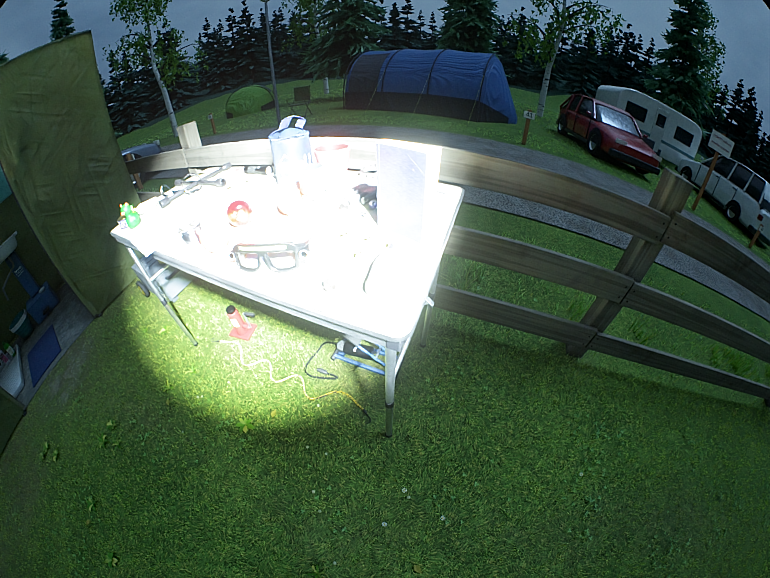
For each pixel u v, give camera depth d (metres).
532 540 0.587
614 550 0.467
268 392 1.022
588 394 0.961
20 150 0.434
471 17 10.404
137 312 1.323
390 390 0.602
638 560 0.395
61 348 1.041
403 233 0.519
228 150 1.024
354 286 0.425
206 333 1.230
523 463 0.796
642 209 0.569
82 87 0.650
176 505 0.630
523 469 0.780
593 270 0.783
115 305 1.365
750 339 0.494
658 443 0.716
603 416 0.875
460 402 0.989
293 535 0.635
